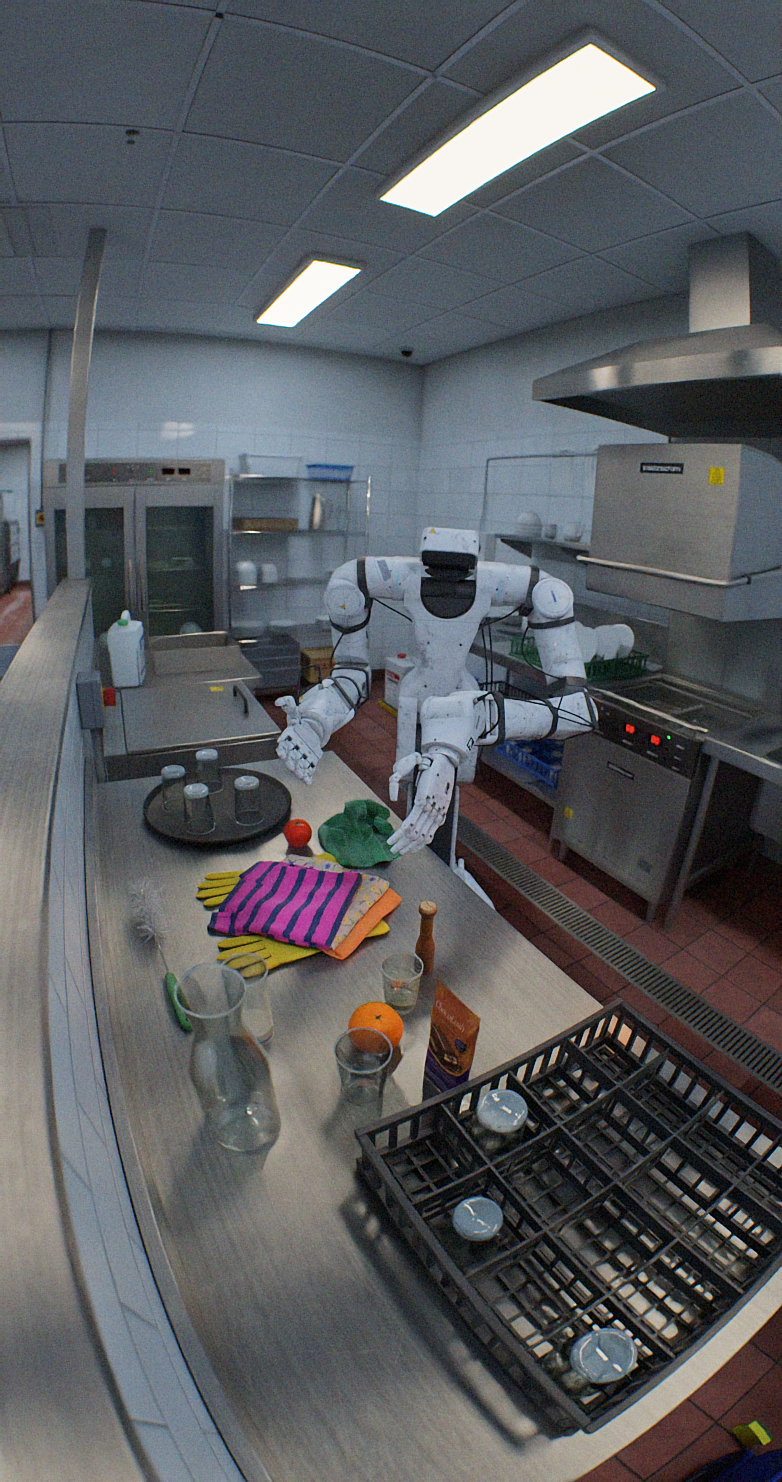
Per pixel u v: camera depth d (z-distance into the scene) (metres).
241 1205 0.427
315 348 4.200
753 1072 1.354
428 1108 0.513
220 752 1.669
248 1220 0.410
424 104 1.239
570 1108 0.590
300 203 1.890
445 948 0.903
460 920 0.978
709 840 2.156
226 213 1.925
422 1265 0.371
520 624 3.766
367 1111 0.581
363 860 1.143
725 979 1.795
